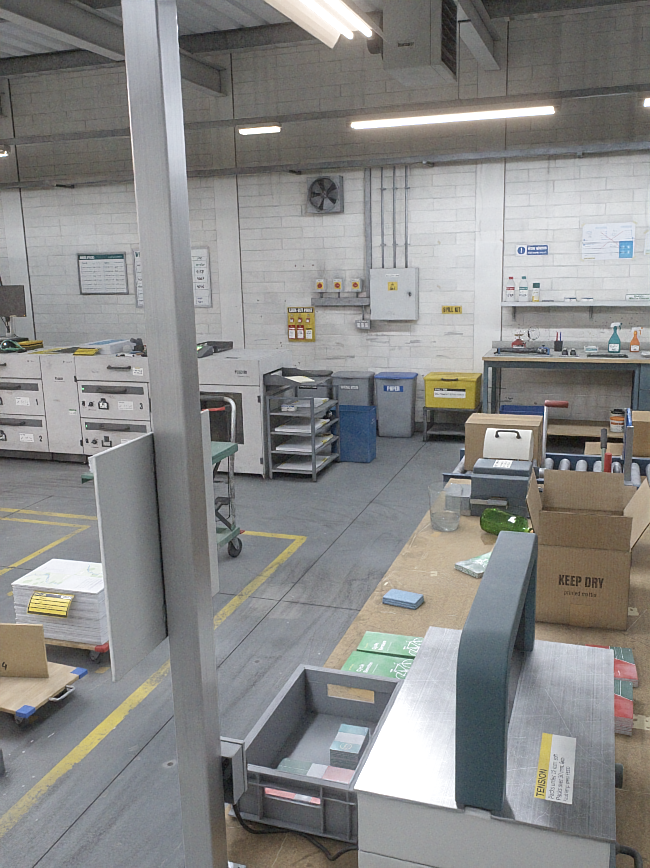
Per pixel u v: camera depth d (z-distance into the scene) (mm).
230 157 8329
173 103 997
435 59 4353
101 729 3217
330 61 7796
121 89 8565
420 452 7482
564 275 7523
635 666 1866
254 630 4031
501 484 2882
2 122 9108
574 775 1158
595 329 7536
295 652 3798
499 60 7302
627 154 7133
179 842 2587
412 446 7718
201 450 1112
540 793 1121
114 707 3374
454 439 7957
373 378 8253
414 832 1130
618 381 7570
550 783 1141
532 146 7372
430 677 1433
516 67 7276
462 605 2208
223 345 7135
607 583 2023
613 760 1189
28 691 3281
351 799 1307
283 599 4383
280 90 8016
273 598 4399
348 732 1556
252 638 3948
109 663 3741
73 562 3966
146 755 3044
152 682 3562
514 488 2870
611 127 7129
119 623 1035
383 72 7658
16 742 3147
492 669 1053
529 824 1065
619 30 6947
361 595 4408
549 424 7561
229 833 1362
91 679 3604
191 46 7434
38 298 9475
